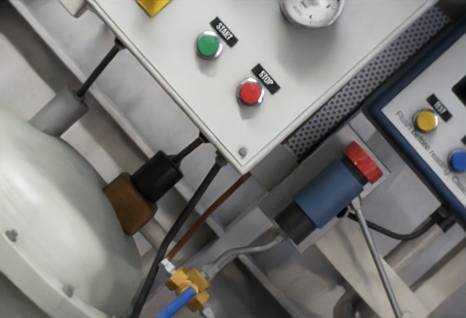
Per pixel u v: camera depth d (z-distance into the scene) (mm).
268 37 1083
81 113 1344
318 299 1694
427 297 1260
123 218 1328
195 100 1086
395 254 1517
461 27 1161
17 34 1666
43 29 1601
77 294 1233
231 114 1087
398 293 1254
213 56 1079
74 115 1339
